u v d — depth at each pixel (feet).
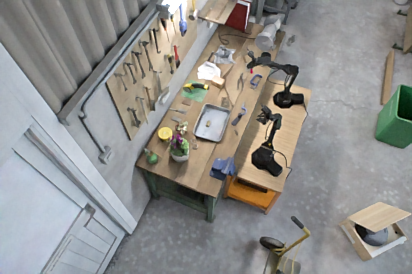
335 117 12.034
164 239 9.622
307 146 11.356
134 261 9.287
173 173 7.787
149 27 5.992
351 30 14.658
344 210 10.104
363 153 11.206
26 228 5.092
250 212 10.068
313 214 10.034
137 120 6.673
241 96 9.074
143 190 9.308
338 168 10.893
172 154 7.654
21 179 4.580
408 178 10.696
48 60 3.989
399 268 9.185
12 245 4.912
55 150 4.709
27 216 5.009
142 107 6.739
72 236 6.522
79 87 4.853
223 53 9.823
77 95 4.631
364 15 15.233
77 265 7.363
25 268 5.458
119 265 9.229
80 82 4.833
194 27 8.352
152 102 6.967
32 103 3.922
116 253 9.406
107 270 9.157
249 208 10.137
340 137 11.559
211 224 9.864
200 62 9.785
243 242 9.575
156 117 8.204
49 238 5.842
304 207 10.155
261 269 9.171
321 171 10.832
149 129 8.033
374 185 10.560
